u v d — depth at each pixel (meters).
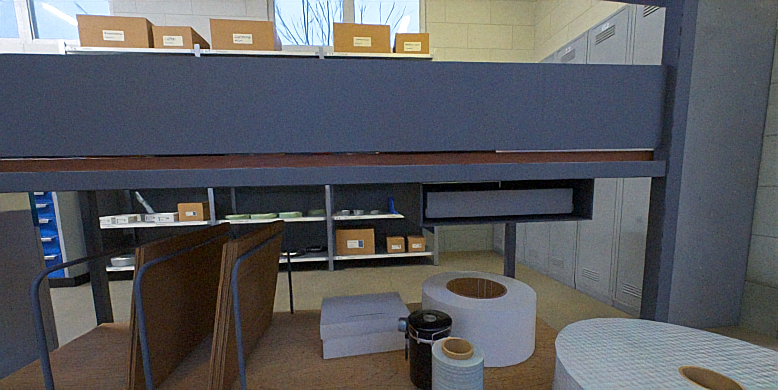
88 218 1.212
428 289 1.051
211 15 2.751
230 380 0.815
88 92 0.563
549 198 0.907
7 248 1.064
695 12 0.651
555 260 2.235
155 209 2.896
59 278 2.363
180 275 0.874
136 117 0.577
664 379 0.429
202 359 0.964
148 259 0.719
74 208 2.388
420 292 2.076
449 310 0.917
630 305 1.639
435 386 0.523
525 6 3.041
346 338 0.954
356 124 0.622
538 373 0.853
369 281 2.338
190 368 0.917
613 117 0.681
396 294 1.172
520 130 0.661
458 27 2.995
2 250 1.049
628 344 0.522
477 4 2.989
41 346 0.659
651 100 0.686
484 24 3.021
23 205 1.121
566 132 0.673
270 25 2.397
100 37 2.273
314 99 0.608
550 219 0.873
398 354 0.965
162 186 0.583
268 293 1.118
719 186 1.404
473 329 0.882
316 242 3.100
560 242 2.178
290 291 1.278
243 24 2.370
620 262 1.691
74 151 0.572
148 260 0.719
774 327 1.387
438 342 0.561
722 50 1.325
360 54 2.450
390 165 0.665
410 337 0.811
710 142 1.372
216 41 2.358
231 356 0.794
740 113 1.371
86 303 2.023
